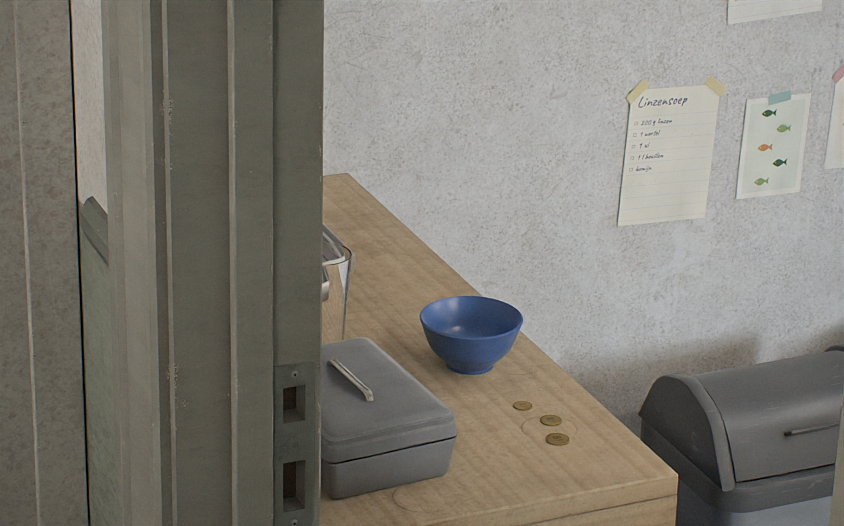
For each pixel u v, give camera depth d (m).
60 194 2.028
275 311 1.842
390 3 2.950
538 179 3.137
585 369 3.286
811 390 3.137
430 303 2.493
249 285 1.809
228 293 1.820
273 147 1.788
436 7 2.978
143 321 1.845
